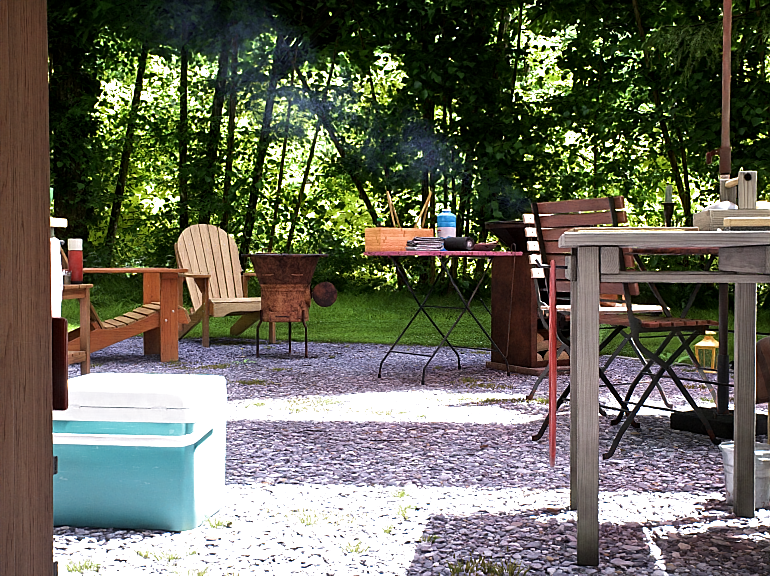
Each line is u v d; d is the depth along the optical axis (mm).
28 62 675
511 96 13972
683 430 3826
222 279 8107
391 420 4097
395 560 2207
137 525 2449
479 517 2562
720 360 3829
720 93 10678
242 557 2237
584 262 2136
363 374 5685
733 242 2062
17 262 661
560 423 4022
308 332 8611
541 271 4556
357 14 15358
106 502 2459
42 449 695
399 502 2751
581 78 13742
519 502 2699
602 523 2525
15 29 658
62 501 2478
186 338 8257
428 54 13504
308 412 4296
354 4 15033
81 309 5377
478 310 12116
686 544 2319
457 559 2206
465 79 13570
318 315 10425
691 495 2804
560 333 3682
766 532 2423
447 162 13278
